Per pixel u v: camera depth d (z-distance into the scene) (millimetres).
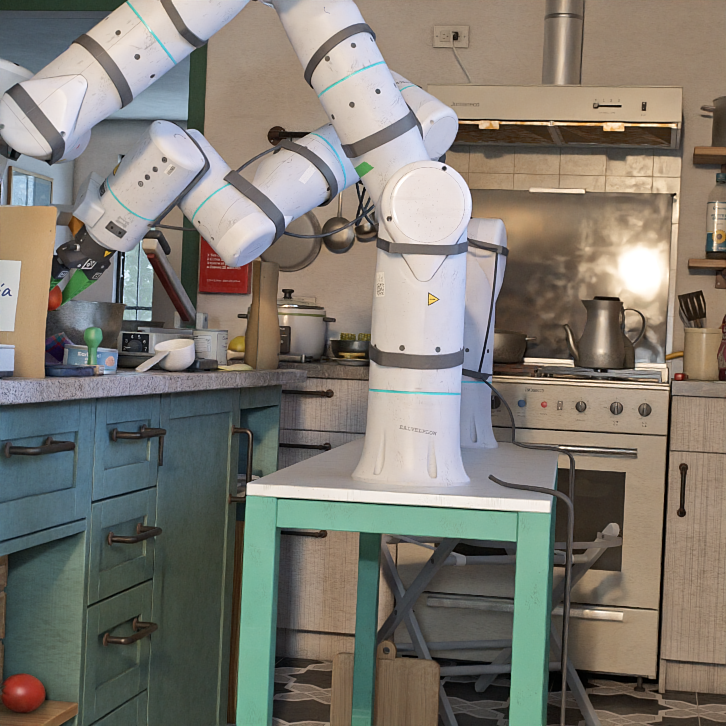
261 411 3554
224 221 2339
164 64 2076
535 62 5145
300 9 2116
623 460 4449
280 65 5308
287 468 2210
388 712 3302
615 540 3689
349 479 2076
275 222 2363
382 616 4638
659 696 4456
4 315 2119
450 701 4271
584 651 4472
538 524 1910
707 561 4460
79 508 2336
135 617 2634
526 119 4673
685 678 4540
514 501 1914
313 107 5287
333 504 1946
